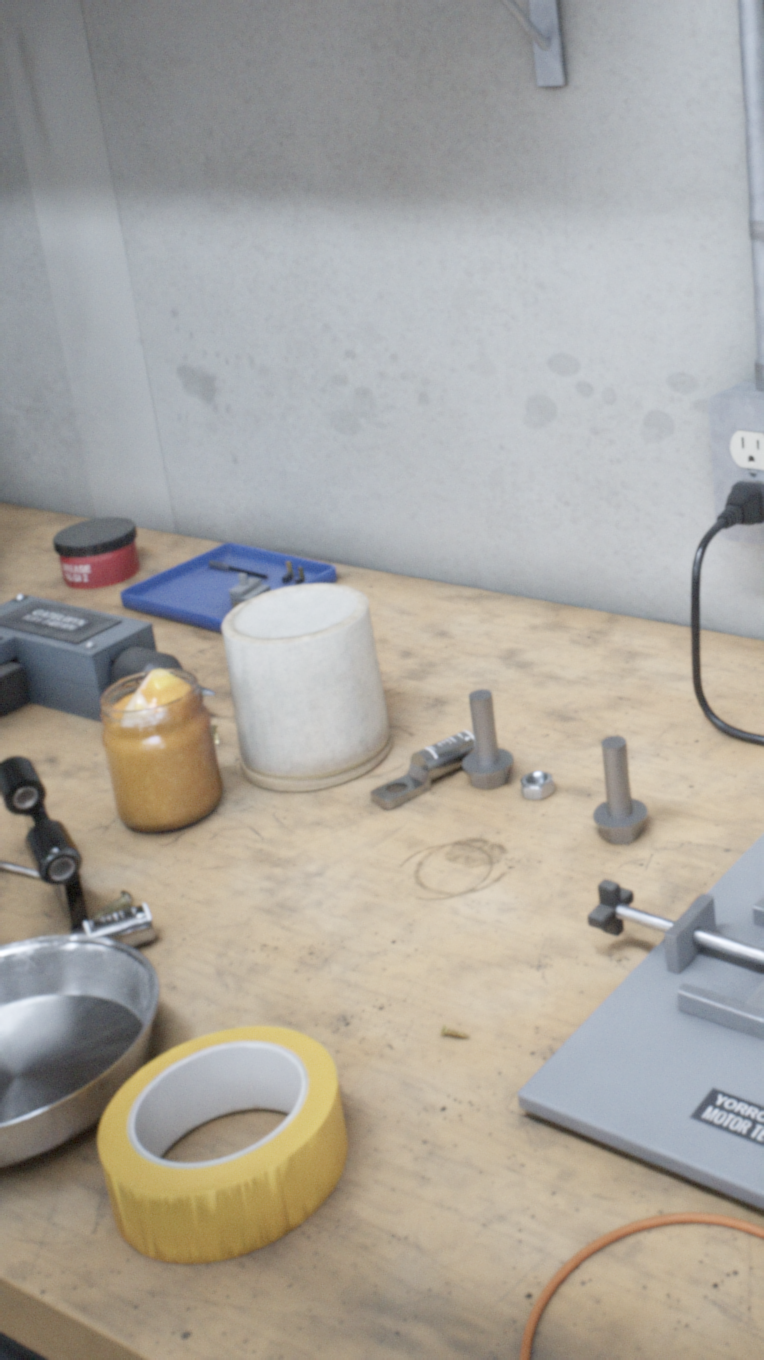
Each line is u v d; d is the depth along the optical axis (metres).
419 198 1.289
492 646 1.264
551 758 1.084
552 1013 0.826
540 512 1.325
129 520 1.479
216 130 1.379
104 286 1.514
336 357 1.389
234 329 1.443
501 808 1.026
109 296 1.515
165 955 0.897
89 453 1.603
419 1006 0.838
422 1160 0.732
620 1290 0.654
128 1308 0.662
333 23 1.279
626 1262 0.667
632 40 1.145
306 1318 0.651
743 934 0.854
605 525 1.294
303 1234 0.694
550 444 1.297
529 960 0.870
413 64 1.251
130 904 0.936
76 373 1.575
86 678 1.173
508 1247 0.679
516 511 1.338
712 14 1.107
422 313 1.324
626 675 1.198
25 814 0.969
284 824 1.024
